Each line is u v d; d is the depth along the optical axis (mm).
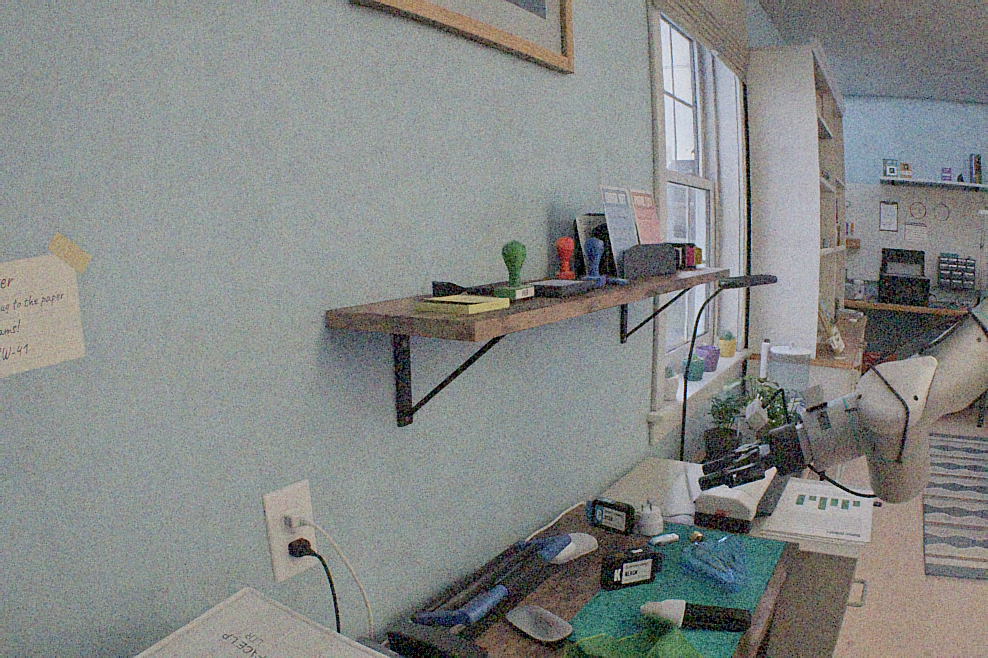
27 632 459
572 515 1292
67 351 506
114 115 518
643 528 1185
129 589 564
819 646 1107
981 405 3822
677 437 1945
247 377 687
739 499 1197
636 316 1579
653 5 1540
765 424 962
